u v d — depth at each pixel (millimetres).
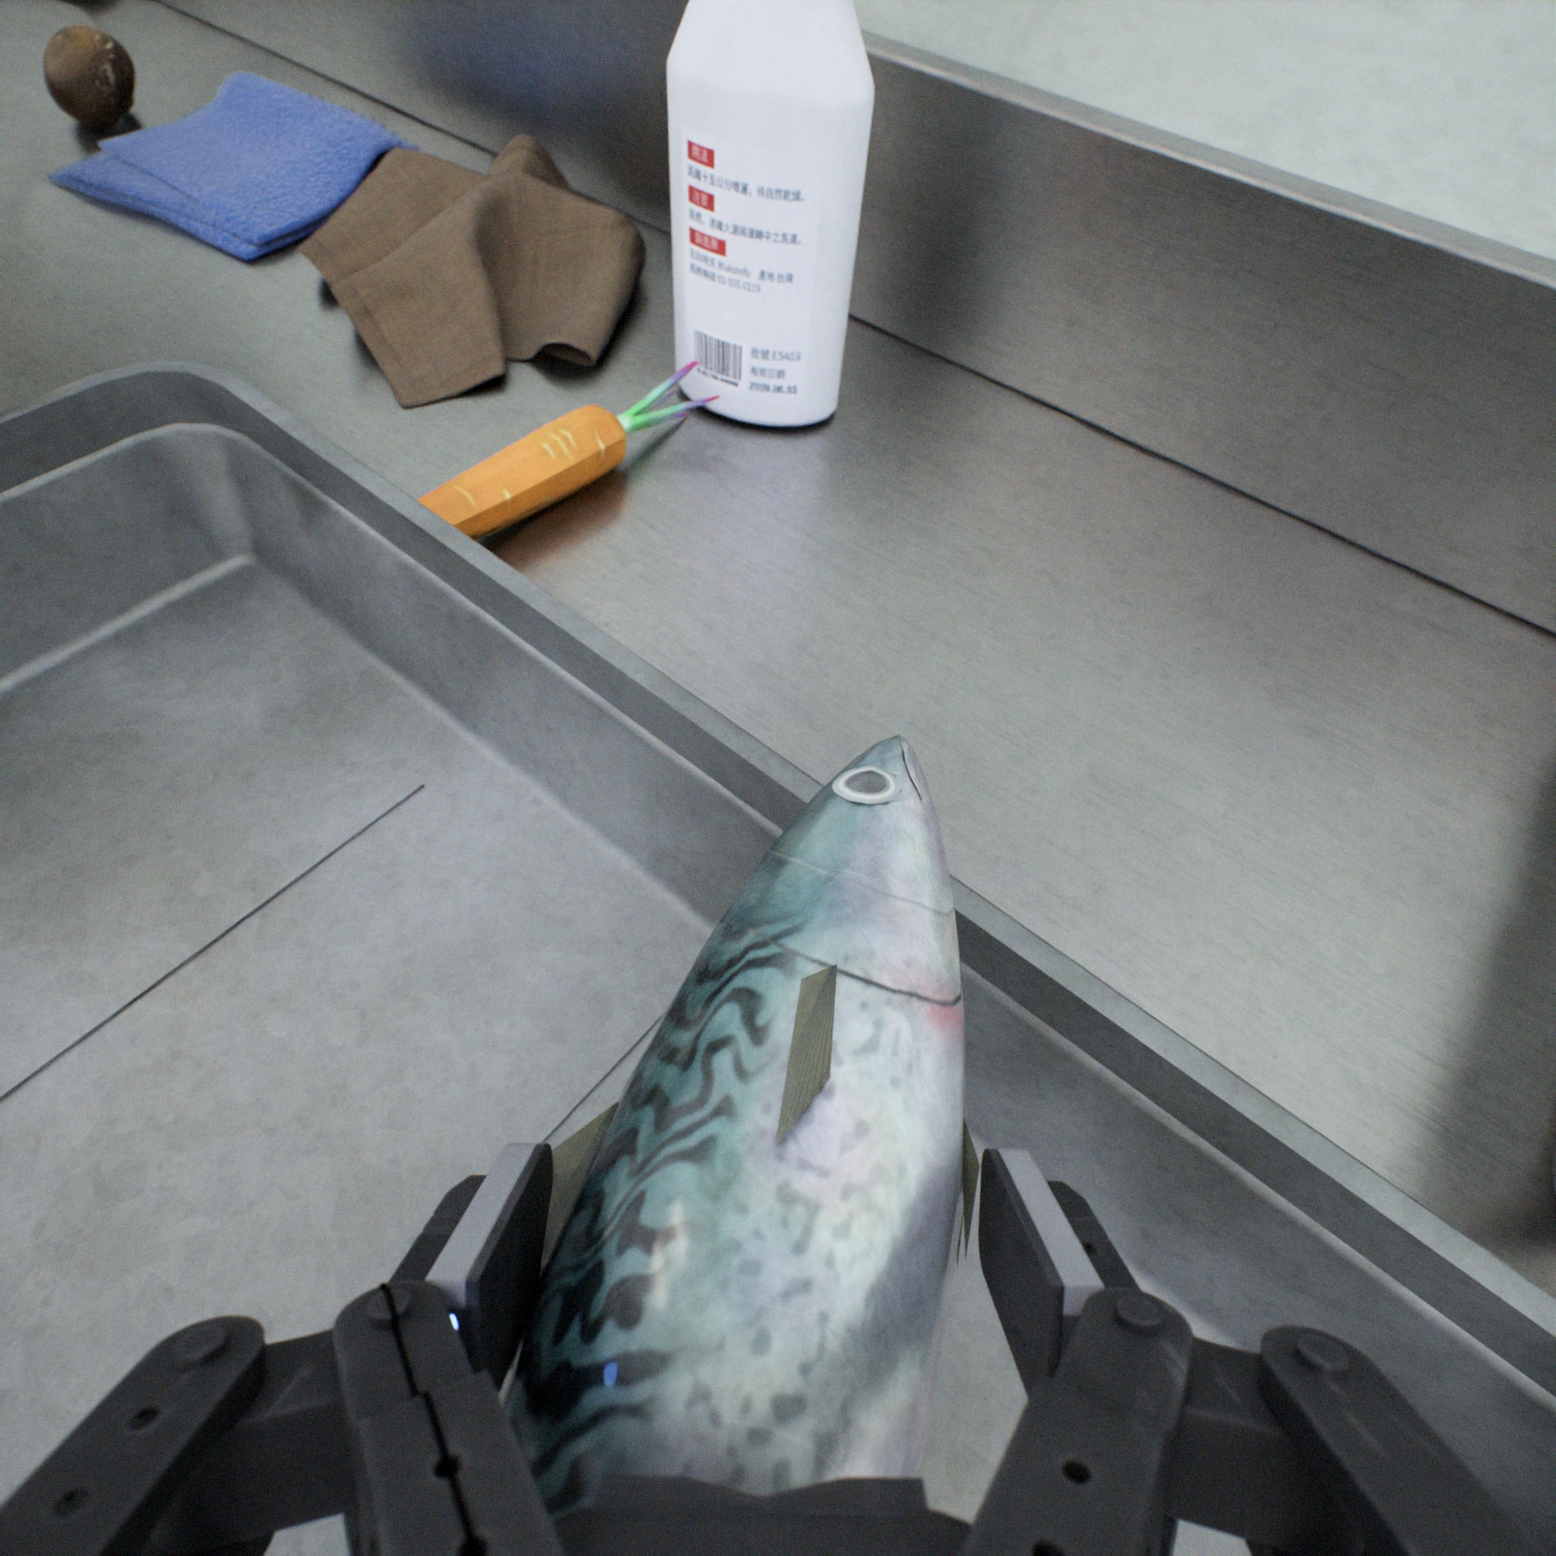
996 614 374
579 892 287
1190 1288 225
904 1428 120
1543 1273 242
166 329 452
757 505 404
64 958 264
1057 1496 75
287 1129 241
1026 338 447
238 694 323
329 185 524
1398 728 352
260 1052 252
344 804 298
